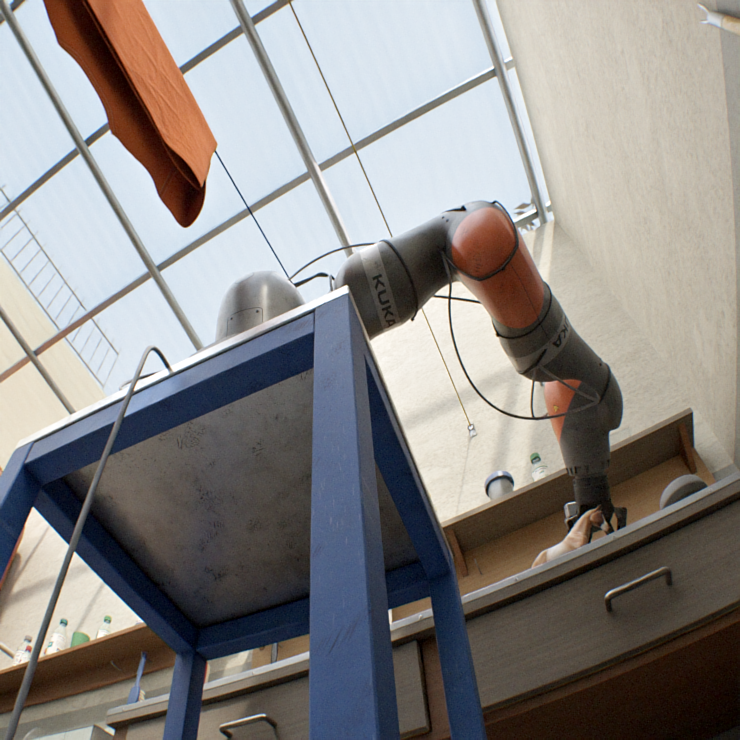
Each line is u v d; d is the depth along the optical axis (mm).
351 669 256
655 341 1684
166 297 2751
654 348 1717
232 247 2754
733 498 755
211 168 2549
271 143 2501
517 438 1769
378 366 572
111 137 2458
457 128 2494
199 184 970
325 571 304
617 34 1133
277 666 948
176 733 687
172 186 985
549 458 1653
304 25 2250
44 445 573
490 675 775
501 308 886
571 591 800
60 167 2453
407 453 612
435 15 2250
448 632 648
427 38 2296
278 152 2527
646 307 1662
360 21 2254
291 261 2787
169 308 2889
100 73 814
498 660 785
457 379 2106
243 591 760
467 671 604
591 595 780
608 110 1375
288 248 2751
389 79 2384
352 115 2459
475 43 2305
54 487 606
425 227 952
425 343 2360
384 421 558
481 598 856
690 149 1018
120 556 687
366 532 316
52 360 3036
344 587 291
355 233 2729
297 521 684
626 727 820
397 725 259
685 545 752
